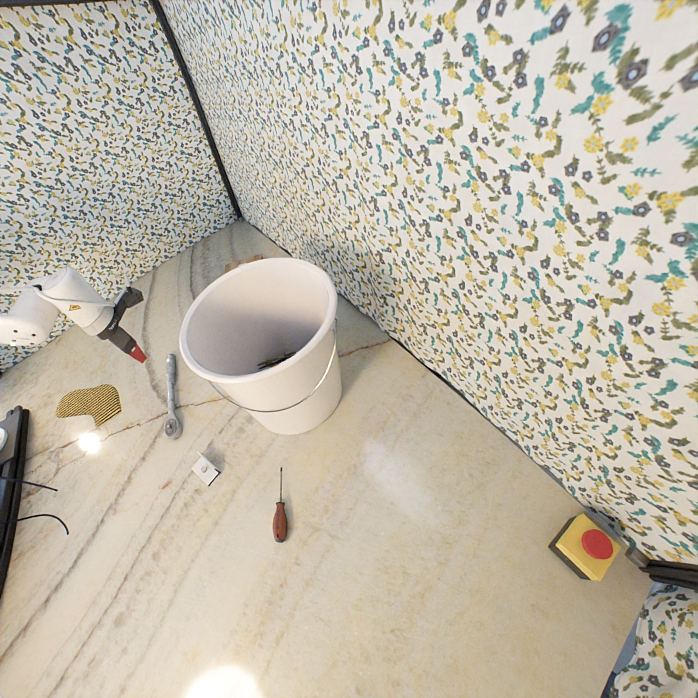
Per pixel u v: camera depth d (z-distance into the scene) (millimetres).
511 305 417
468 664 379
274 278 650
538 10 198
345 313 868
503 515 505
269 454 656
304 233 873
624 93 186
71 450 722
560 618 392
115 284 1121
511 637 389
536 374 444
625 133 197
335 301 523
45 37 663
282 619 451
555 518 478
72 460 702
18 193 771
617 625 380
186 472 651
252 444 675
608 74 187
